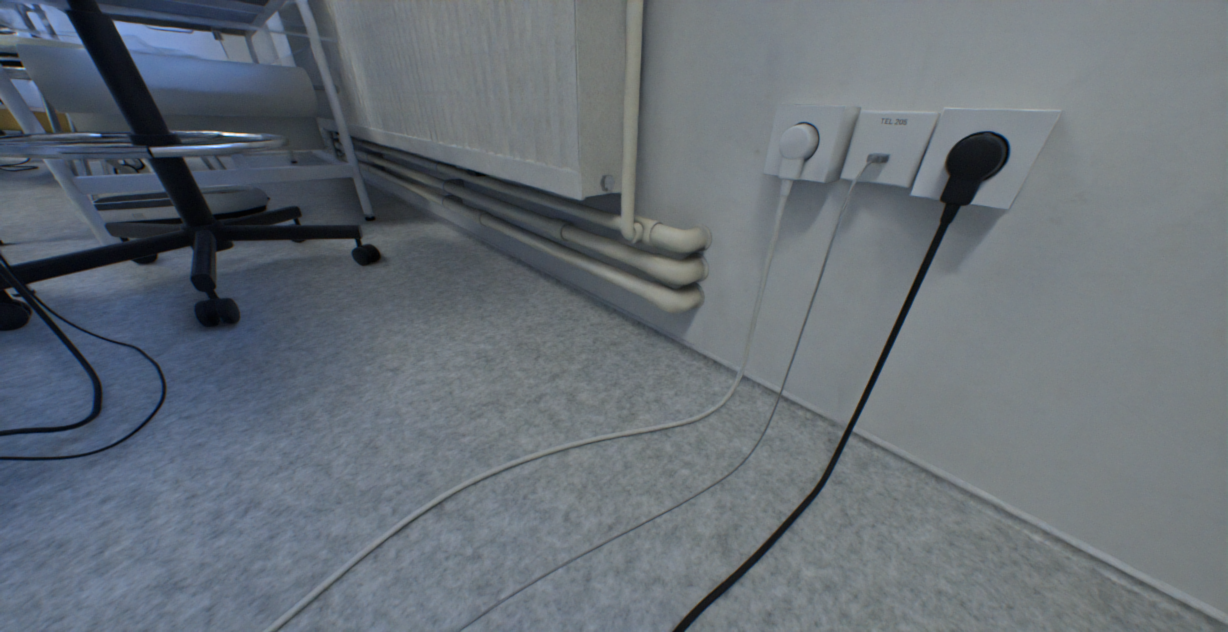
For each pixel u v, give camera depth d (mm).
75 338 649
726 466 467
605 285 798
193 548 359
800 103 427
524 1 501
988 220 349
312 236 914
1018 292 351
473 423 513
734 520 406
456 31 649
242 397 539
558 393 574
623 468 459
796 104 391
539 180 610
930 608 339
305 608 320
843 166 417
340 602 325
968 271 372
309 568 348
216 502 400
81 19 635
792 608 335
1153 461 326
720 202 540
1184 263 282
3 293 650
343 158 1881
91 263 715
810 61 407
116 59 671
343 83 1219
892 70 362
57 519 377
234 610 317
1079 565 378
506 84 589
